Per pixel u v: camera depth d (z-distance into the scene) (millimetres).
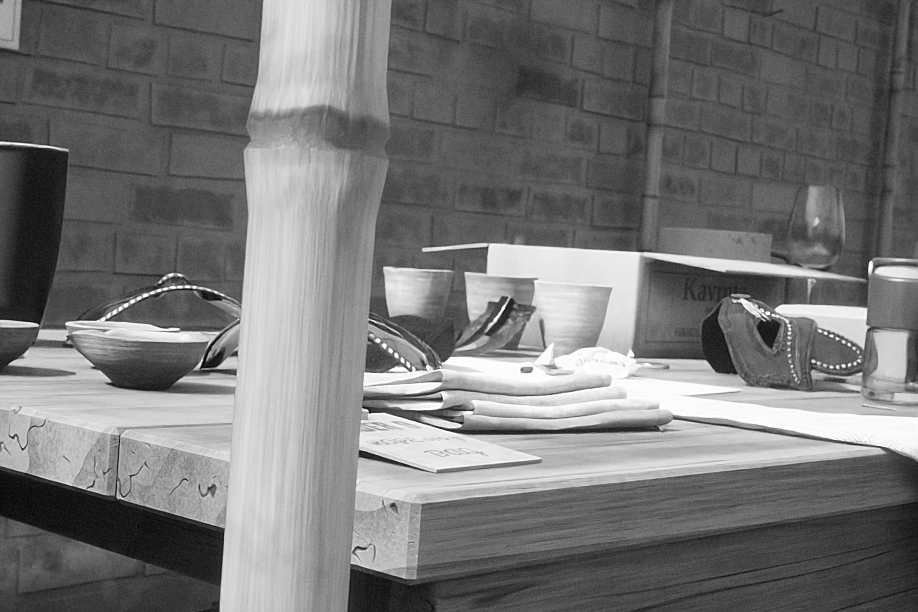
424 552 566
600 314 1425
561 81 3396
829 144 4326
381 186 492
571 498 632
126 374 867
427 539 567
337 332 481
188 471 655
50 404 772
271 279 478
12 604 2442
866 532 858
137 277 2582
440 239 3136
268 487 479
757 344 1265
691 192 3819
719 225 3928
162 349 859
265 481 479
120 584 2604
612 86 3537
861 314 1422
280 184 475
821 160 4303
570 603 654
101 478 700
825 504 797
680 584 718
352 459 492
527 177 3335
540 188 3370
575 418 811
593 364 1213
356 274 485
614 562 677
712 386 1204
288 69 476
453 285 3178
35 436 739
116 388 876
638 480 667
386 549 571
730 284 1672
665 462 713
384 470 621
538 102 3346
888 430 868
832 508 803
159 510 669
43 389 842
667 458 729
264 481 479
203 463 648
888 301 1158
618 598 681
